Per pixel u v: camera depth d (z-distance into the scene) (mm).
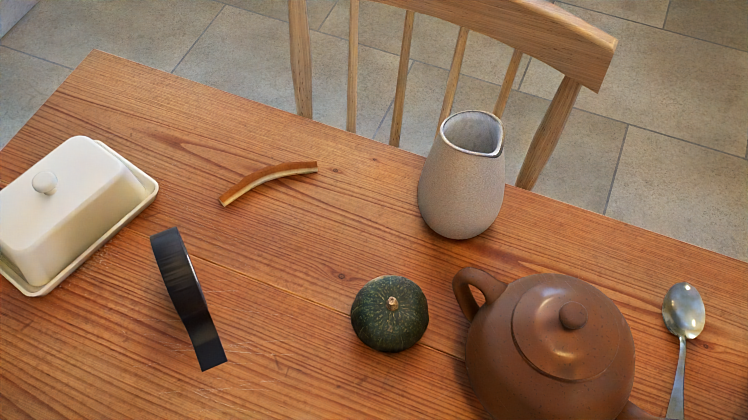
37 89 1842
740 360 644
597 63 726
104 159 698
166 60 1906
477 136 662
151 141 781
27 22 1985
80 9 2017
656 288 685
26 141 779
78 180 683
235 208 732
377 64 1906
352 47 890
